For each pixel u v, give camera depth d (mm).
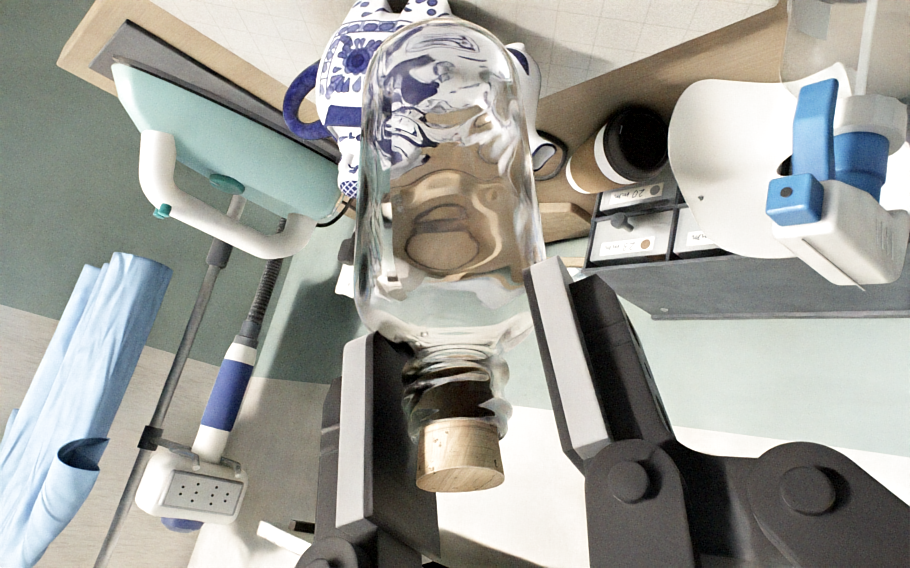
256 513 1275
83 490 850
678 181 536
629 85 569
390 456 111
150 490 861
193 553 1401
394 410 119
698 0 449
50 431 921
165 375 1386
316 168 816
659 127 589
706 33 477
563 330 102
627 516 81
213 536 1365
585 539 738
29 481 906
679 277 631
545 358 101
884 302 576
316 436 1220
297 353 1394
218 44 667
